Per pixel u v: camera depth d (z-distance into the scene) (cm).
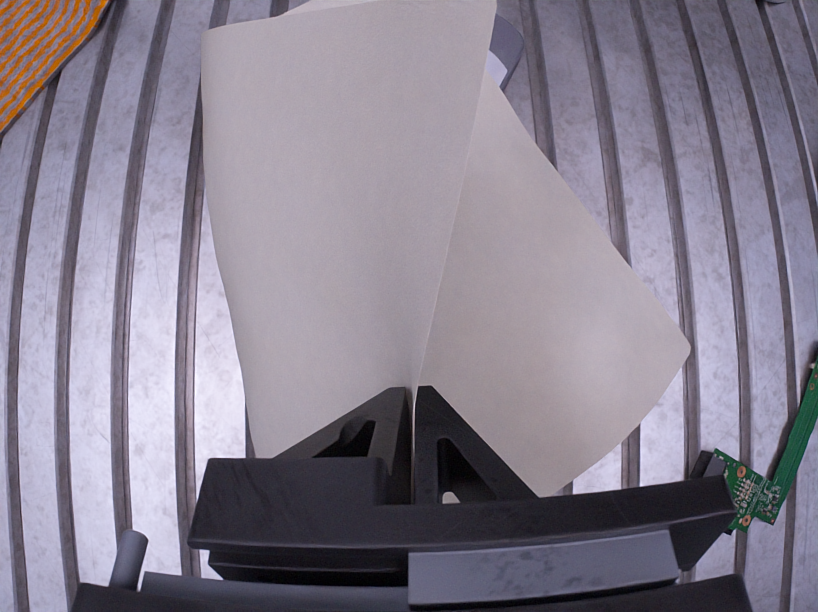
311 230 16.3
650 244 27.4
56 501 24.2
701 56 29.6
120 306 26.5
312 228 16.2
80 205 27.9
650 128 28.4
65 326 26.4
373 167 13.4
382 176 13.1
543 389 24.4
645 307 26.2
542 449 24.5
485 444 11.6
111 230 26.5
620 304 25.6
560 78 28.7
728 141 28.6
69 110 27.5
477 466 11.2
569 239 25.8
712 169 28.2
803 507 25.4
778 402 26.3
